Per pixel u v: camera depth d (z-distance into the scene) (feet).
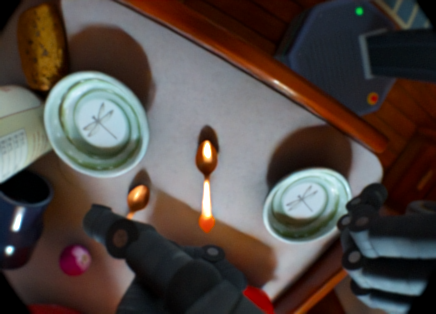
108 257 0.869
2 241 0.550
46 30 0.519
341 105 0.554
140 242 0.267
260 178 0.754
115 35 0.576
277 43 3.336
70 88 0.571
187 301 0.218
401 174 3.926
